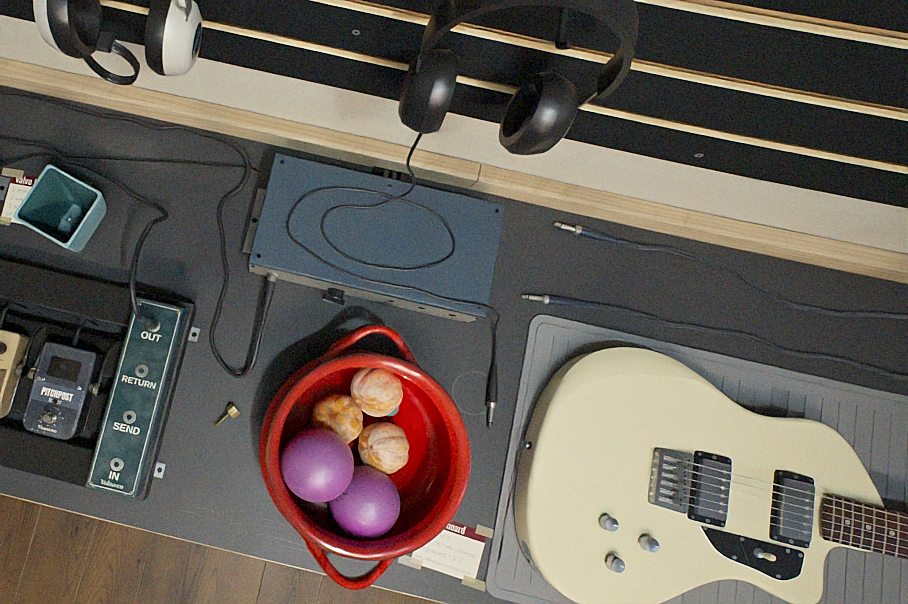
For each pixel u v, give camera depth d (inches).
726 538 27.38
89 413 28.78
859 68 17.90
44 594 58.21
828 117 20.34
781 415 30.06
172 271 31.25
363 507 25.81
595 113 23.04
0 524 59.22
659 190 29.52
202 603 58.15
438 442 29.41
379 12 20.24
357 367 27.21
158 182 32.01
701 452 27.92
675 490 27.34
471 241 28.57
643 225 31.54
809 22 17.25
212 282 31.17
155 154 32.25
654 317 30.74
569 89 18.37
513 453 29.71
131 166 32.14
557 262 31.41
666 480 27.73
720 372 30.38
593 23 18.33
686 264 31.42
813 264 31.52
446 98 18.62
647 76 20.20
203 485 29.57
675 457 27.90
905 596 28.74
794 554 27.29
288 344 30.68
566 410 28.35
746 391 30.24
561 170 29.85
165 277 31.20
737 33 17.50
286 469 25.71
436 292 28.18
